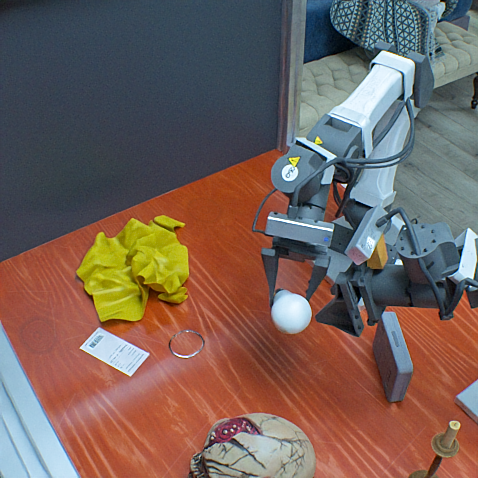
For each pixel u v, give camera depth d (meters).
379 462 0.973
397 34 2.593
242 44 1.359
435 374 1.097
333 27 2.868
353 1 2.514
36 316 1.209
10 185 1.227
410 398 1.061
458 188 2.784
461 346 1.141
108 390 1.083
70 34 1.116
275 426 0.856
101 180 1.355
